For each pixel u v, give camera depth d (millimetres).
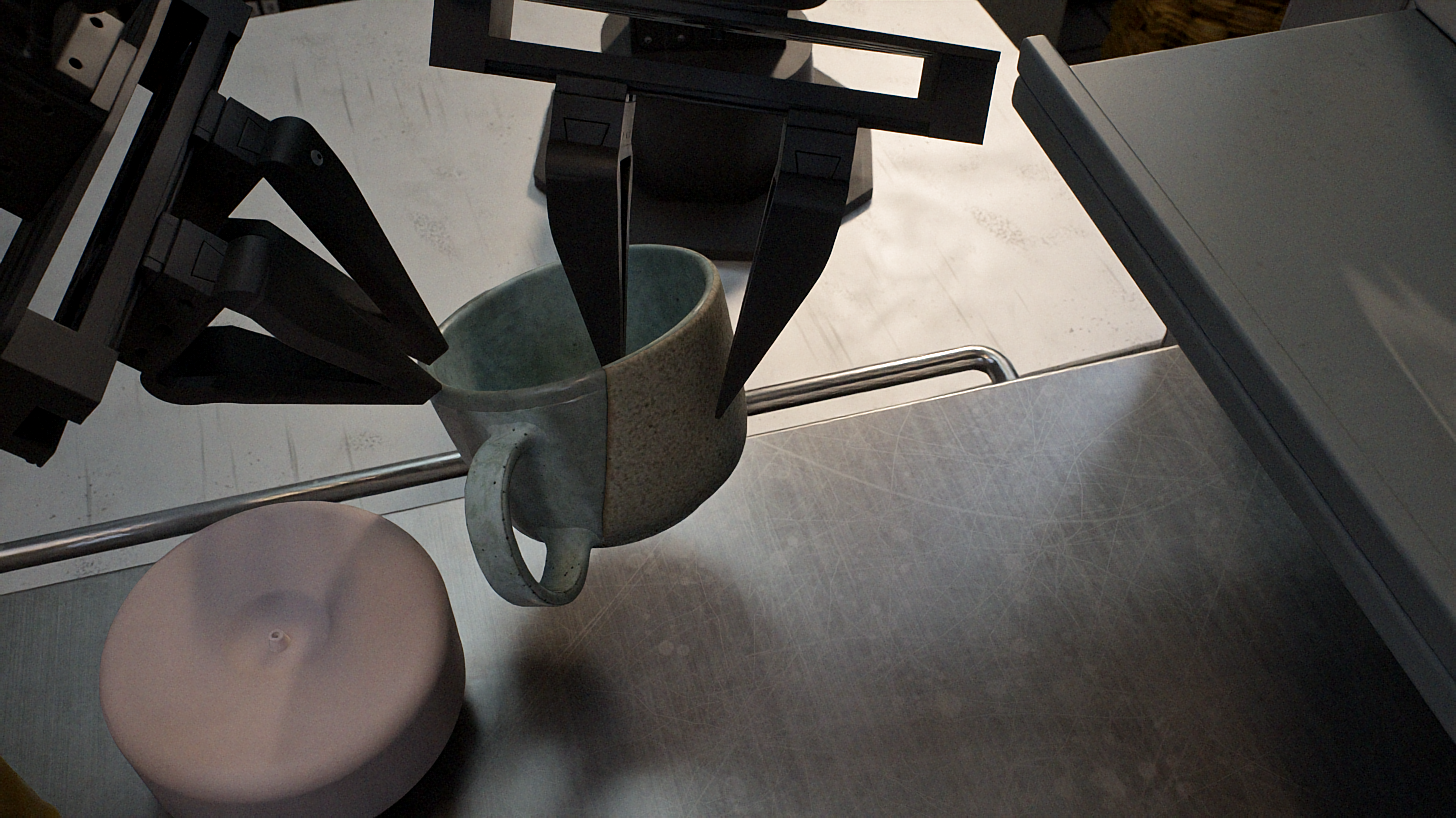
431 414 676
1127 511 507
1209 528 502
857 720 448
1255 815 427
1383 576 270
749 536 497
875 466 520
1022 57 379
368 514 428
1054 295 738
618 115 352
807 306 730
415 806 427
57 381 282
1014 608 478
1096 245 765
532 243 762
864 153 804
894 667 461
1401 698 455
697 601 478
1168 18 1880
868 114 352
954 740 444
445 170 804
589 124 352
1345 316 322
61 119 303
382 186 793
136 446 661
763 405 576
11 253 330
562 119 352
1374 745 444
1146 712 451
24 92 297
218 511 533
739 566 488
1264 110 376
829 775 435
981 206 787
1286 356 297
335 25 903
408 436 667
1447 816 428
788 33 353
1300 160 361
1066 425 534
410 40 892
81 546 524
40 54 289
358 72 868
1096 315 728
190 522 531
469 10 347
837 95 351
